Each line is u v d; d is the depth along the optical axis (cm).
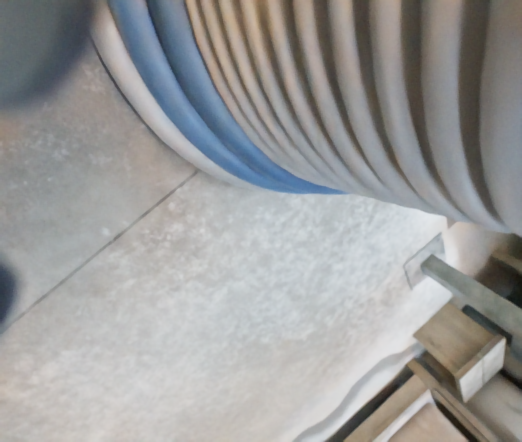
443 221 103.5
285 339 92.8
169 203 55.5
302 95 19.0
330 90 17.1
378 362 134.0
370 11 12.6
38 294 52.1
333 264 86.6
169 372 76.0
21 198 44.6
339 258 86.6
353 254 88.8
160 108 35.9
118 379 69.3
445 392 135.7
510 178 13.4
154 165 51.1
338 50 14.6
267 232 69.6
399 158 17.0
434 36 11.2
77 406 67.4
